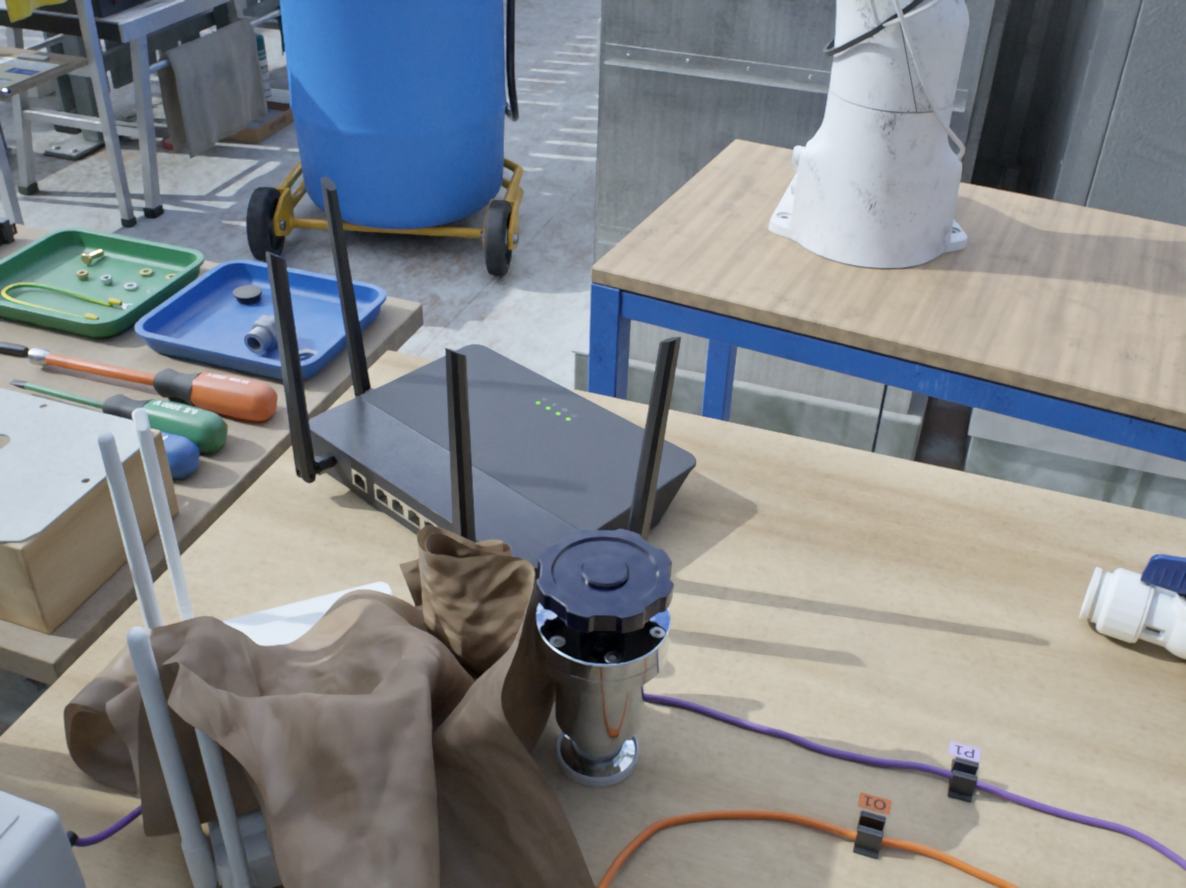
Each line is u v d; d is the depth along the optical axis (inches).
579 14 189.90
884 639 26.52
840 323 38.17
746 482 31.37
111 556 29.66
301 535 29.02
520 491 28.53
